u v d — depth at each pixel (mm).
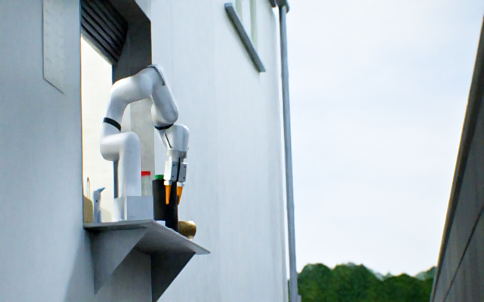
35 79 3405
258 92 8655
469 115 3220
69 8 3799
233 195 7133
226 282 6680
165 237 4198
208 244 6157
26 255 3239
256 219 8141
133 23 5041
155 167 4964
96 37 4716
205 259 6042
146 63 5007
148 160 4947
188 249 4630
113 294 4153
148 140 4959
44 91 3484
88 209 4705
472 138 3524
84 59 5823
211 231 6272
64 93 3676
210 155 6376
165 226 3983
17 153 3211
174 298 5206
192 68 5975
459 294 5152
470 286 4137
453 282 5839
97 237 3924
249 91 8150
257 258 8079
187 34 5888
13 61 3221
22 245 3210
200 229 5947
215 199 6460
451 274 6064
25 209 3252
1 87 3113
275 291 9022
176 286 5264
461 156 3844
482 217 3225
